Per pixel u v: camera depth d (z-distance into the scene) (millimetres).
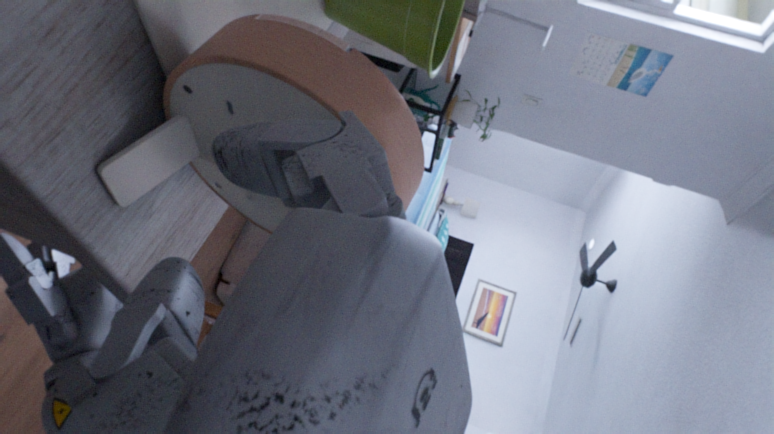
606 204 6138
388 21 419
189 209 358
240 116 262
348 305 90
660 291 3759
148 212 314
